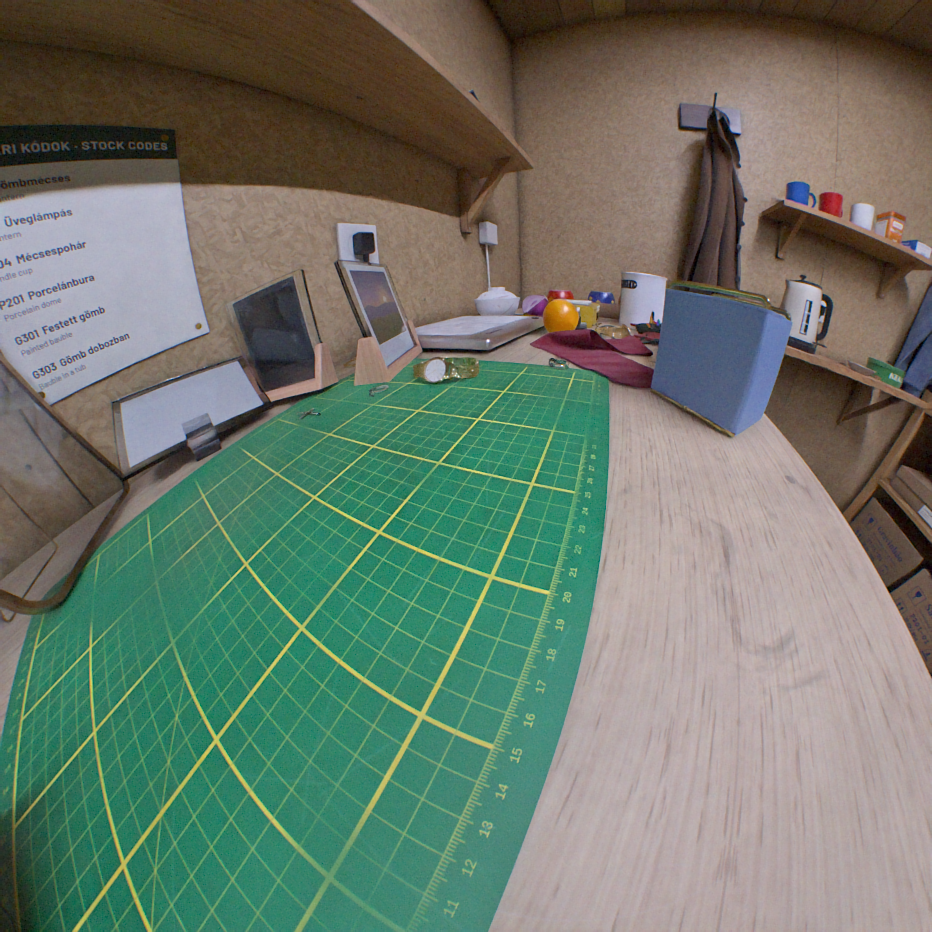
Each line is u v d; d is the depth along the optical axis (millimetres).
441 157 380
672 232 622
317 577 75
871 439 471
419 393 219
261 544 83
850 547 55
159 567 56
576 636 61
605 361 293
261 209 169
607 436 151
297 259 249
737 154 308
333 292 326
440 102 196
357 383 252
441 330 403
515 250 865
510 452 141
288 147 148
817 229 306
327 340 346
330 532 94
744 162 340
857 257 269
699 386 164
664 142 430
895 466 405
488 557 87
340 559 83
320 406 213
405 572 81
